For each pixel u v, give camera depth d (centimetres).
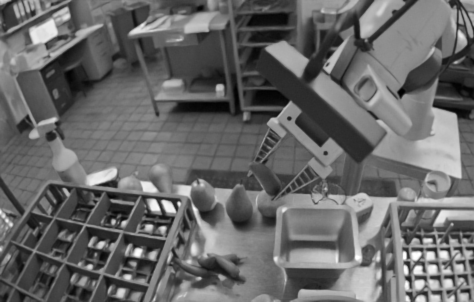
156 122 289.7
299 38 209.0
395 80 29.5
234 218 73.4
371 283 57.4
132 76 393.8
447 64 67.3
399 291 45.7
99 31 374.3
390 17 25.9
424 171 80.1
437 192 60.4
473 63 223.1
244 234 72.9
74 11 376.5
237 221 75.0
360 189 191.6
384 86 27.8
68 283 58.9
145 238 64.2
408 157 83.9
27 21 274.7
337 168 211.7
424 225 63.7
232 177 216.1
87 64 378.7
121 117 307.2
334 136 23.6
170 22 243.3
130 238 66.0
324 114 23.3
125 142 269.3
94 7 382.1
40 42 292.6
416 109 84.2
